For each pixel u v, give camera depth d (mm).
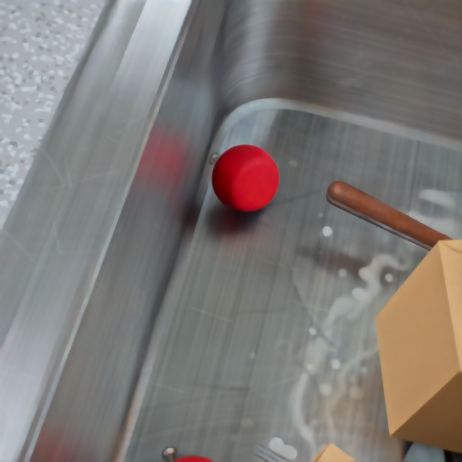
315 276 612
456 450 537
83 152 419
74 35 461
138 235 461
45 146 417
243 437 544
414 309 516
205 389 557
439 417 505
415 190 662
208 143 645
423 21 627
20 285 377
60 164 412
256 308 593
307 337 586
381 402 568
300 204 642
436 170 675
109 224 401
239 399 557
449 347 474
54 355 363
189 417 546
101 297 407
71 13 469
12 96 435
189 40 485
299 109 690
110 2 472
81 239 394
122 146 424
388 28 636
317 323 592
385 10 627
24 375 357
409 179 667
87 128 426
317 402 562
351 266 620
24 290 377
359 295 608
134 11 471
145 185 451
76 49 456
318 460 419
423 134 689
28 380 356
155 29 467
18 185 408
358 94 678
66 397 381
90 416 440
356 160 671
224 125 670
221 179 607
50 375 359
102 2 476
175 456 532
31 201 399
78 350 384
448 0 613
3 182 408
